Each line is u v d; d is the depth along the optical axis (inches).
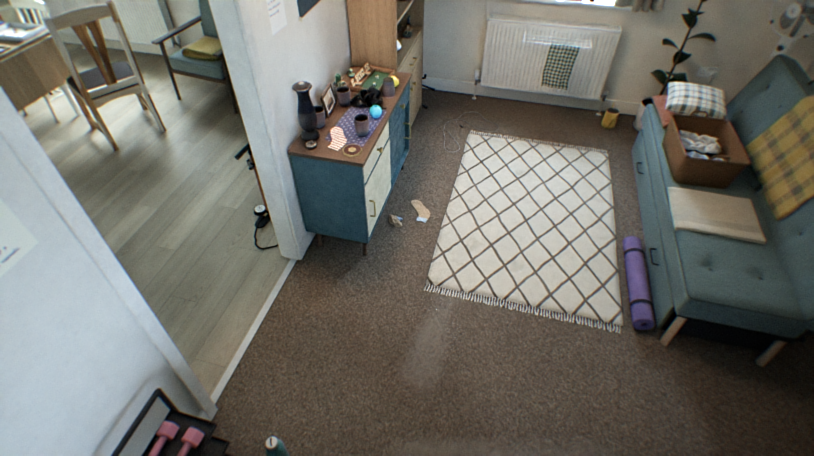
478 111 159.73
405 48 129.25
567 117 156.44
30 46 134.82
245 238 117.30
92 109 136.13
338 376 90.29
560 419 83.91
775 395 86.67
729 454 79.32
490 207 124.37
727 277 86.01
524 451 80.03
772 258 89.03
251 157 109.19
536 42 138.18
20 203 43.80
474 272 108.37
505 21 143.35
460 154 141.99
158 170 137.76
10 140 41.20
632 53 144.31
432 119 156.35
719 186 103.40
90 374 55.80
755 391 87.27
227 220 122.08
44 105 165.61
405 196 128.25
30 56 135.02
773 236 92.77
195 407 79.56
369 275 108.31
